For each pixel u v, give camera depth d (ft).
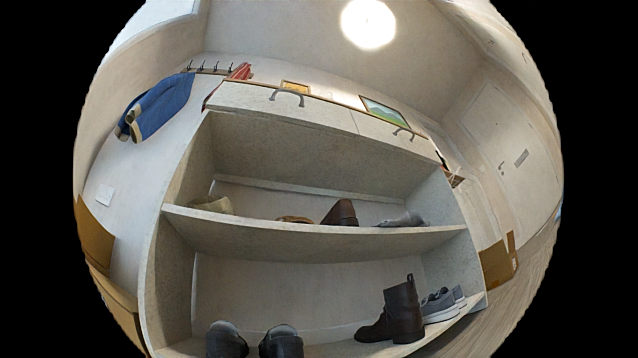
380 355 0.721
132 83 1.825
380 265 2.106
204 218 0.860
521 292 0.503
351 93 5.459
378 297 1.814
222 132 1.592
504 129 4.379
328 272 1.856
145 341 0.225
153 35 1.667
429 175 2.454
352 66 6.025
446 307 1.023
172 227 0.927
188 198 1.223
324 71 6.145
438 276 1.904
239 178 2.116
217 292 1.326
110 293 0.247
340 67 6.051
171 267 0.852
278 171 2.127
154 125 2.016
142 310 0.372
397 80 6.470
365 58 5.749
